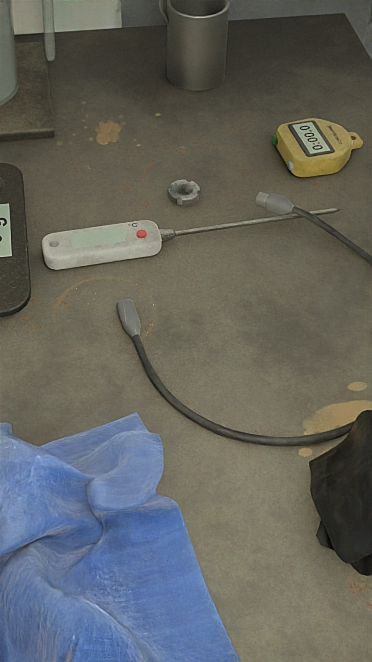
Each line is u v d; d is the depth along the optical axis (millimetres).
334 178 722
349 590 477
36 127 744
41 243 660
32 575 439
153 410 556
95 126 764
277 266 649
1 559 466
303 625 463
